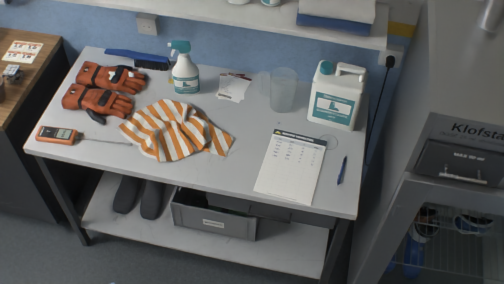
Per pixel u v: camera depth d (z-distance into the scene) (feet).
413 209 5.280
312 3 5.216
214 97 6.809
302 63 6.799
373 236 6.151
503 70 4.662
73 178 8.677
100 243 8.558
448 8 5.225
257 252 7.823
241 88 6.920
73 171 8.631
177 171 6.057
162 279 8.203
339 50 6.486
